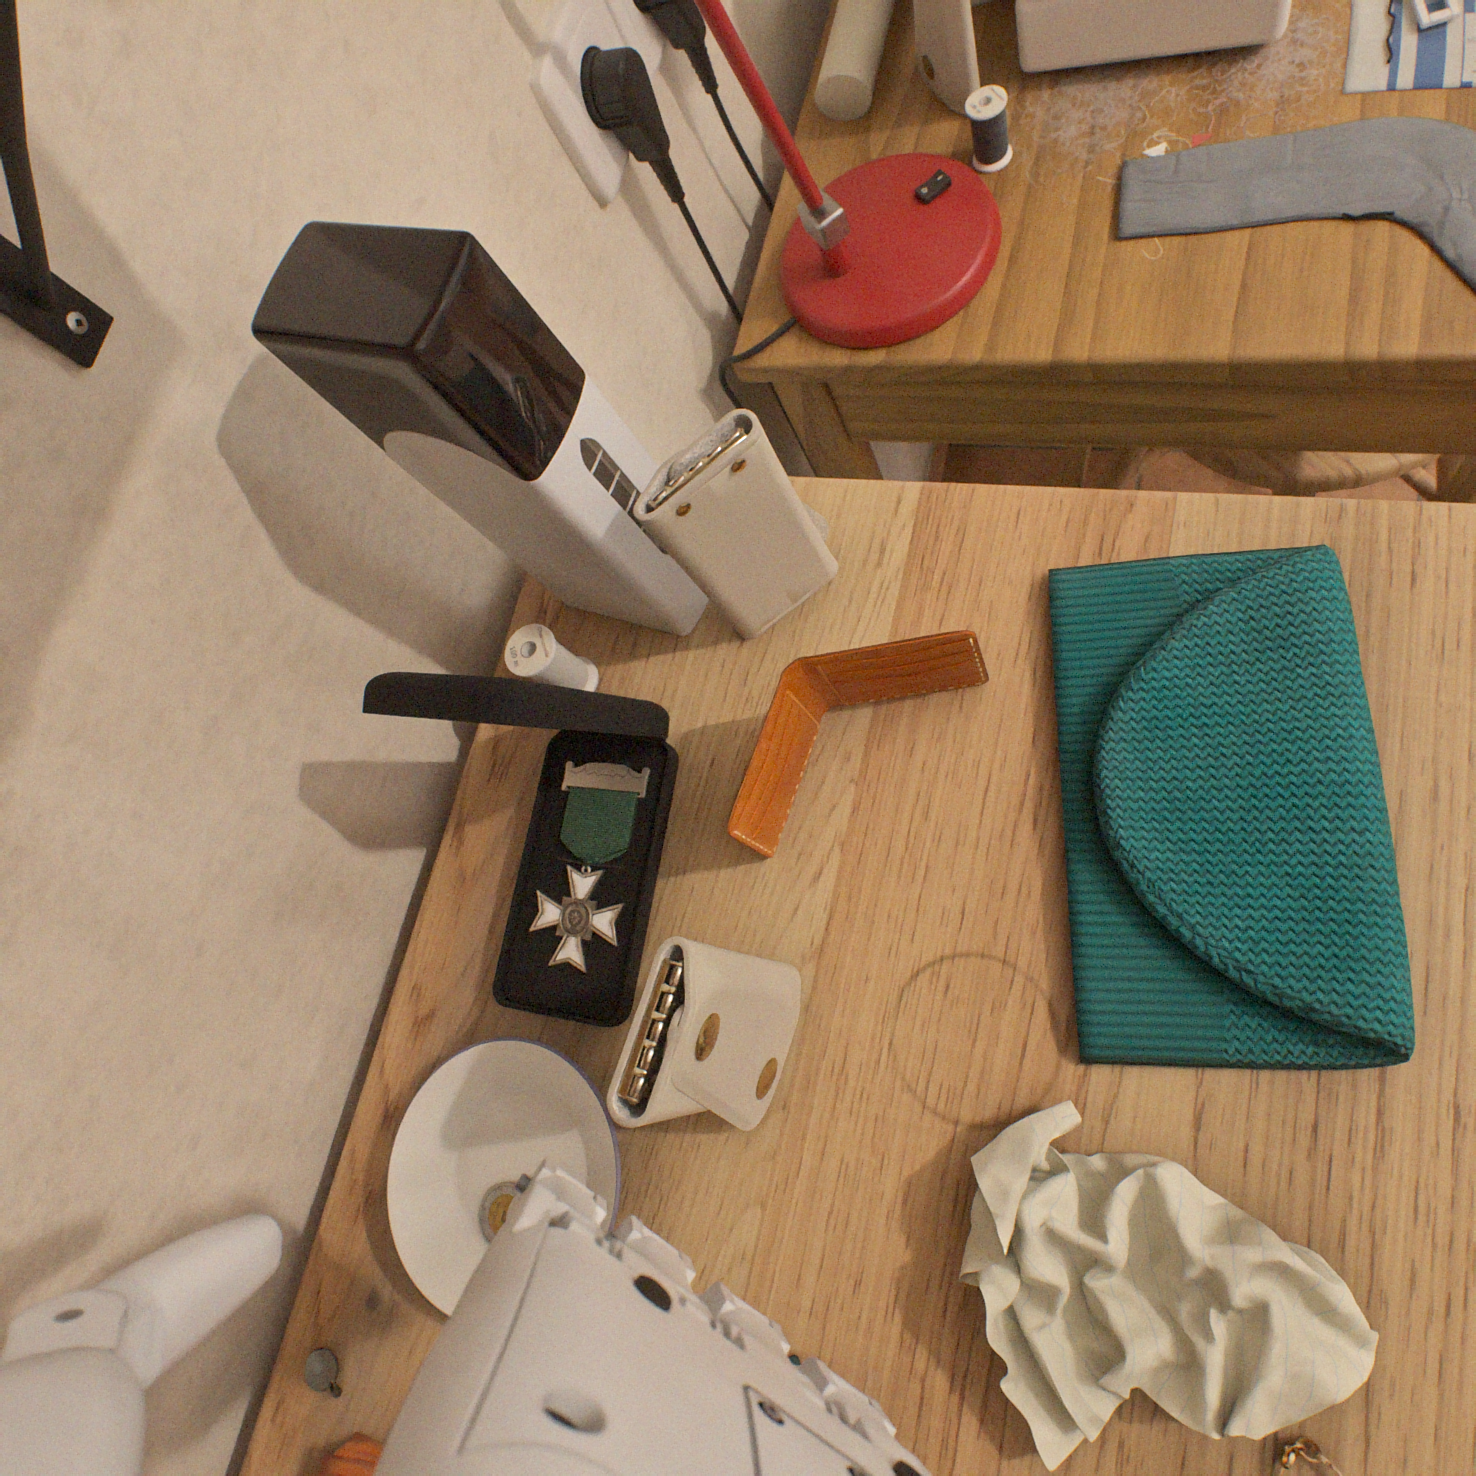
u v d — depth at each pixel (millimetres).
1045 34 618
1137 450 1047
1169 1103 337
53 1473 84
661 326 644
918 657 374
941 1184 353
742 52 487
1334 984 313
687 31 570
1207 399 620
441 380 288
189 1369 406
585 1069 413
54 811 324
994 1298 313
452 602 491
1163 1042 336
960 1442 327
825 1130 373
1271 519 386
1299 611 351
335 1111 465
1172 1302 311
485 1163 407
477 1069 410
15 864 315
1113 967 348
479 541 504
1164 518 401
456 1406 87
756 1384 116
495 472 338
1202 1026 333
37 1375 98
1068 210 616
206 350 351
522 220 500
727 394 702
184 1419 408
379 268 292
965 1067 362
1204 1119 332
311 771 422
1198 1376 298
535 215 509
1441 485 986
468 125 456
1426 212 530
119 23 309
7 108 209
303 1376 414
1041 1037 357
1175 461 1319
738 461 345
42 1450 87
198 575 360
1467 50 557
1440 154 539
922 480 1356
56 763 322
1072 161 627
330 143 387
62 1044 337
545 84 490
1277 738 343
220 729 378
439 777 501
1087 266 599
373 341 282
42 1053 331
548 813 443
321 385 322
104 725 335
